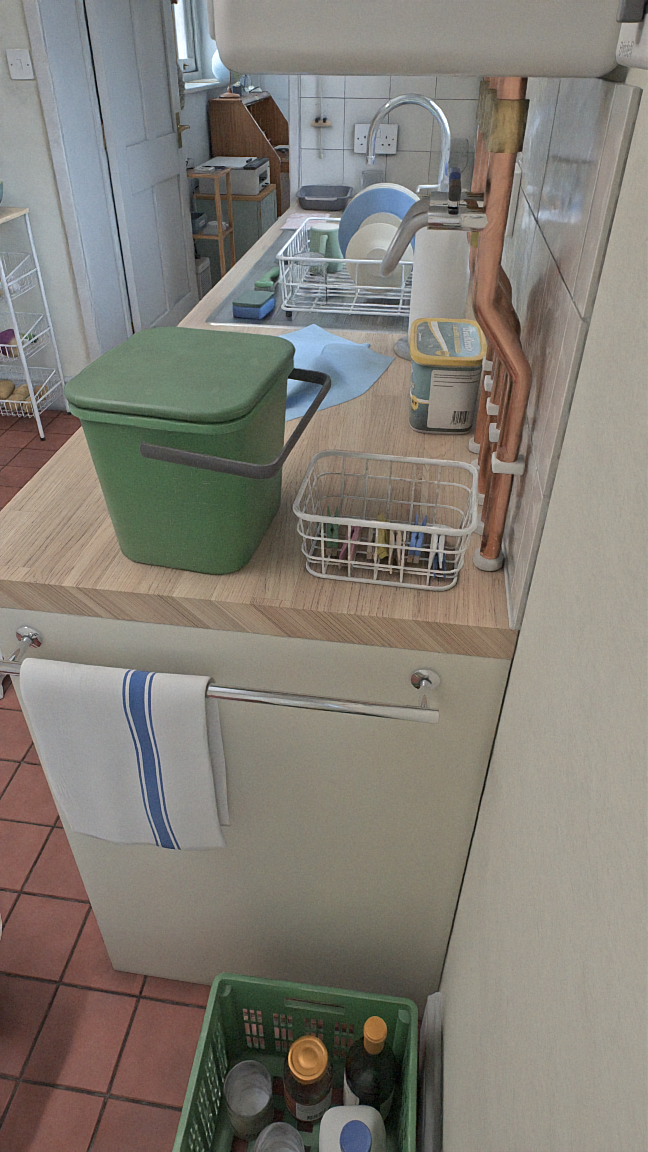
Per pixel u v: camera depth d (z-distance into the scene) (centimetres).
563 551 55.3
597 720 42.1
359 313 146.6
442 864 97.1
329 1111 99.1
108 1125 113.7
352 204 153.8
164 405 65.8
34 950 135.4
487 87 71.2
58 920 140.0
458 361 98.4
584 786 43.6
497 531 76.6
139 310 336.8
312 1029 112.3
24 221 284.4
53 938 137.2
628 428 41.3
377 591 76.3
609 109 50.1
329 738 85.3
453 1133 86.3
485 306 63.2
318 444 103.8
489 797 82.0
